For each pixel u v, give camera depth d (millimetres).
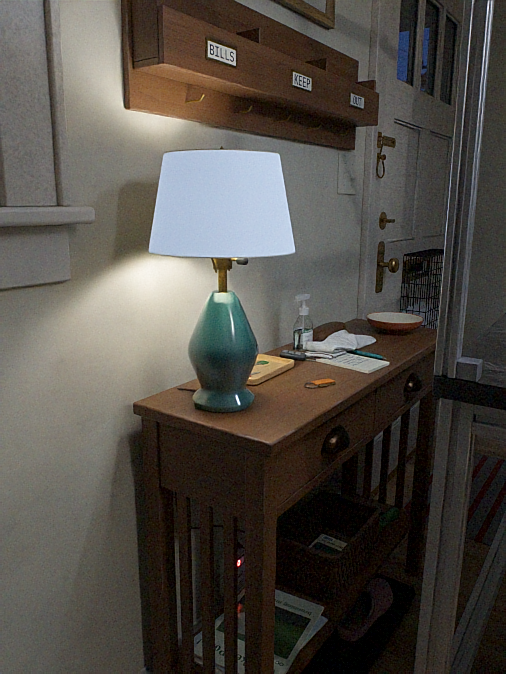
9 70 742
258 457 877
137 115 956
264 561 917
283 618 1264
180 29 894
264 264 1342
